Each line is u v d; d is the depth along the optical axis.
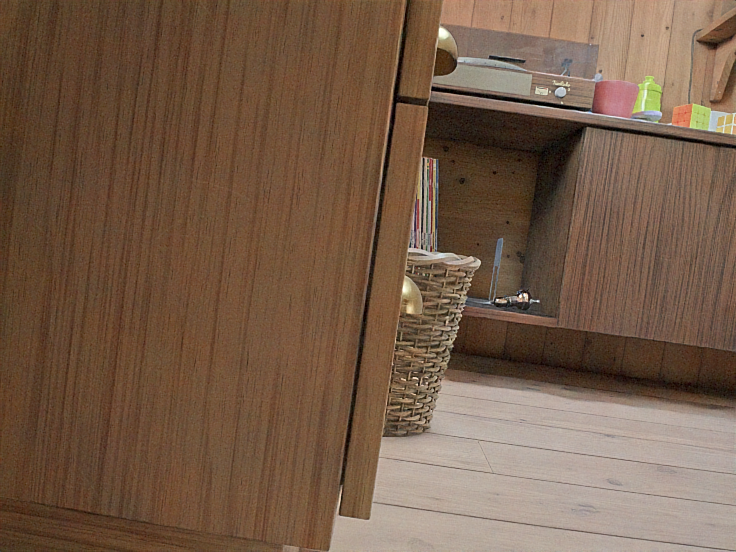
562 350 1.773
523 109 1.323
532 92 1.338
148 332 0.378
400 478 0.741
